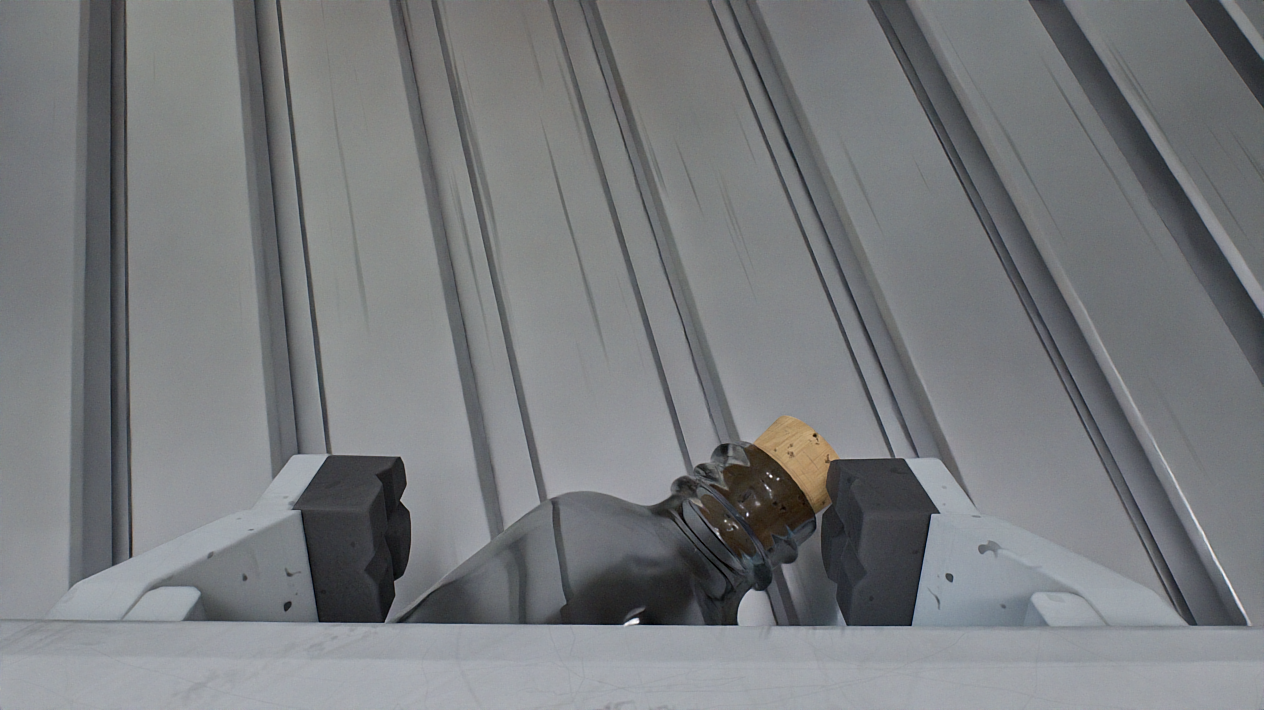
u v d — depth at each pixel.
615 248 0.166
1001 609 0.094
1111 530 0.142
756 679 0.062
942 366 0.154
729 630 0.068
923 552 0.103
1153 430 0.149
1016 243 0.173
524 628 0.068
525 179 0.173
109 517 0.155
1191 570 0.144
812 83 0.182
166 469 0.149
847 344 0.157
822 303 0.160
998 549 0.093
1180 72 0.182
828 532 0.118
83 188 0.175
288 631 0.068
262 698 0.060
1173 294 0.160
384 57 0.187
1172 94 0.179
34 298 0.163
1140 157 0.181
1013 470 0.146
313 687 0.061
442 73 0.200
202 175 0.174
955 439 0.149
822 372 0.154
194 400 0.154
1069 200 0.169
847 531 0.108
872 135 0.176
